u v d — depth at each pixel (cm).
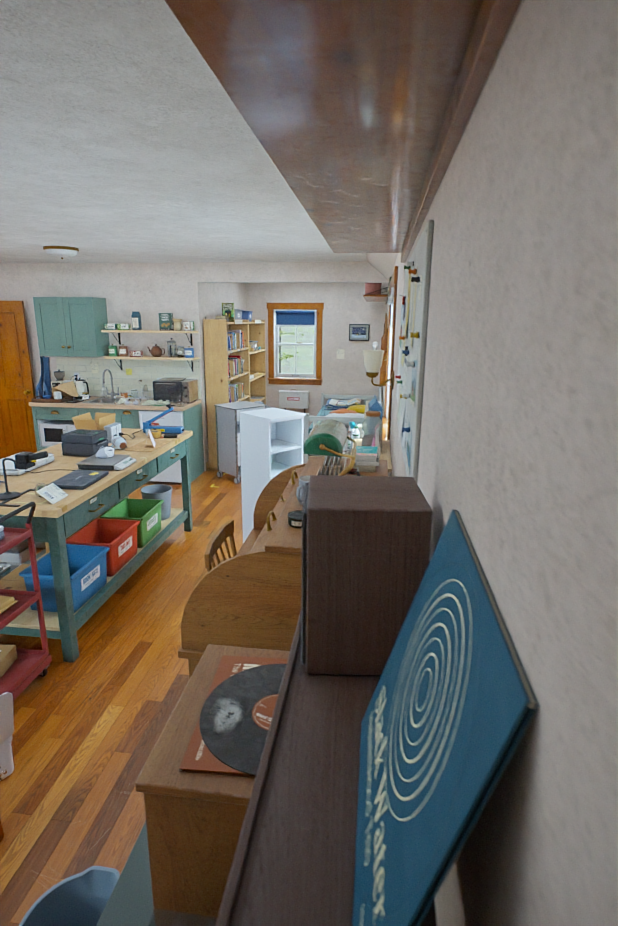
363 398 829.7
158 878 93.2
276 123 75.9
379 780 52.0
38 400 597.5
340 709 71.0
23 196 278.4
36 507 267.0
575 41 28.1
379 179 105.5
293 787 59.1
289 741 65.5
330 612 74.9
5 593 268.2
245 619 170.4
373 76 61.0
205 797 86.2
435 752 40.2
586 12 26.7
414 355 124.5
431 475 88.7
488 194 49.9
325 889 48.5
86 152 203.7
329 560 72.9
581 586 24.3
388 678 62.2
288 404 838.5
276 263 583.1
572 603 25.3
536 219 33.9
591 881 22.0
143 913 103.4
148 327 620.2
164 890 93.8
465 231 62.9
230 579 167.5
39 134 184.1
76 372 645.0
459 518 57.0
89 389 648.4
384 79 61.8
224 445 609.5
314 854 51.7
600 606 22.3
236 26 50.8
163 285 605.6
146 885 108.5
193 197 277.6
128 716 250.4
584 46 26.8
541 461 30.9
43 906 147.3
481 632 39.2
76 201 289.3
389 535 71.7
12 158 212.1
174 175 235.3
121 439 384.4
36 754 228.2
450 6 47.3
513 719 30.3
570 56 28.8
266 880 49.3
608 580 21.6
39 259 577.5
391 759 50.4
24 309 634.7
